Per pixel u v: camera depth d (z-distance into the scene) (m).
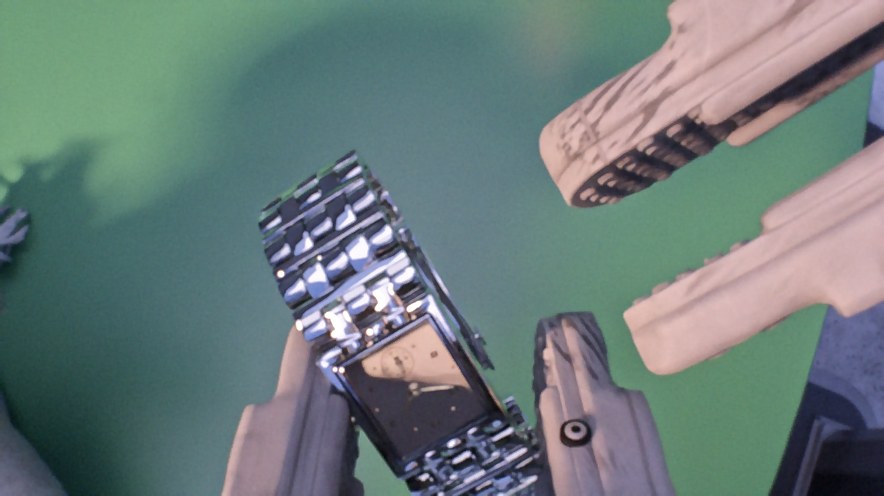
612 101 0.086
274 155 0.285
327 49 0.299
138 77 0.295
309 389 0.107
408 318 0.107
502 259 0.274
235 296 0.268
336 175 0.117
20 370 0.258
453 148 0.287
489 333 0.266
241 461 0.093
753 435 0.256
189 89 0.293
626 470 0.089
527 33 0.303
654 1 0.310
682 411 0.259
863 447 0.639
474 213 0.279
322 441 0.097
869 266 0.068
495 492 0.116
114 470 0.249
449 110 0.291
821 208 0.071
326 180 0.117
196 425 0.255
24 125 0.288
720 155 0.288
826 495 0.672
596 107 0.087
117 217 0.277
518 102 0.293
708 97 0.079
